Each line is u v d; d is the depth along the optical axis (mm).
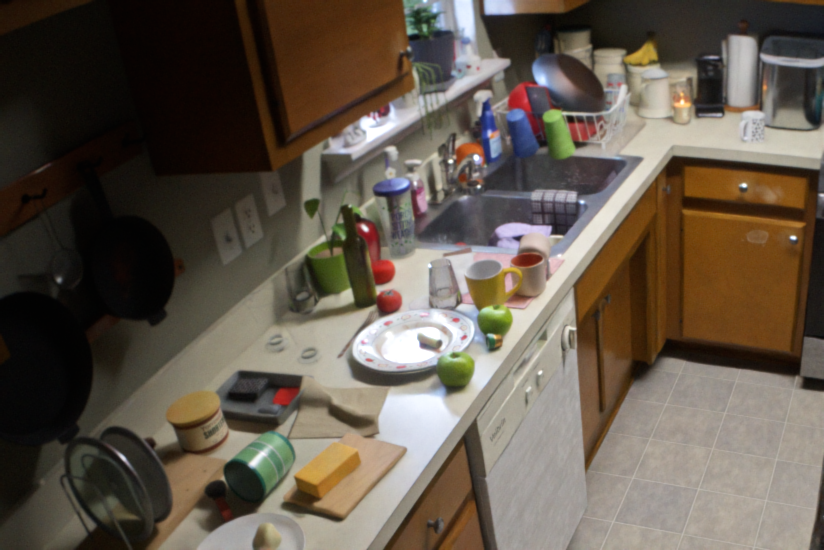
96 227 1364
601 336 2760
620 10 3029
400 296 1910
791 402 3179
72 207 1298
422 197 2305
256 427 1607
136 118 1380
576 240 2167
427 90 2296
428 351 1758
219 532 1359
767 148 2707
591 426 2833
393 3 1572
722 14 2934
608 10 3041
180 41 1251
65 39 1169
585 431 2777
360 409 1627
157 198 1491
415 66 2141
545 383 2027
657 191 2763
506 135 2746
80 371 1338
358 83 1539
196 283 1661
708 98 2950
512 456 1917
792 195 2764
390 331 1817
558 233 2458
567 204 2379
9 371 1219
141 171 1431
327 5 1377
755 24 2926
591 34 3129
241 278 1798
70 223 1303
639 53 3029
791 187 2746
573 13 3084
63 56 1177
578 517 2522
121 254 1413
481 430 1715
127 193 1413
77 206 1308
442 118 2491
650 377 3330
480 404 1669
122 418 1514
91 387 1340
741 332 3200
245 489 1446
